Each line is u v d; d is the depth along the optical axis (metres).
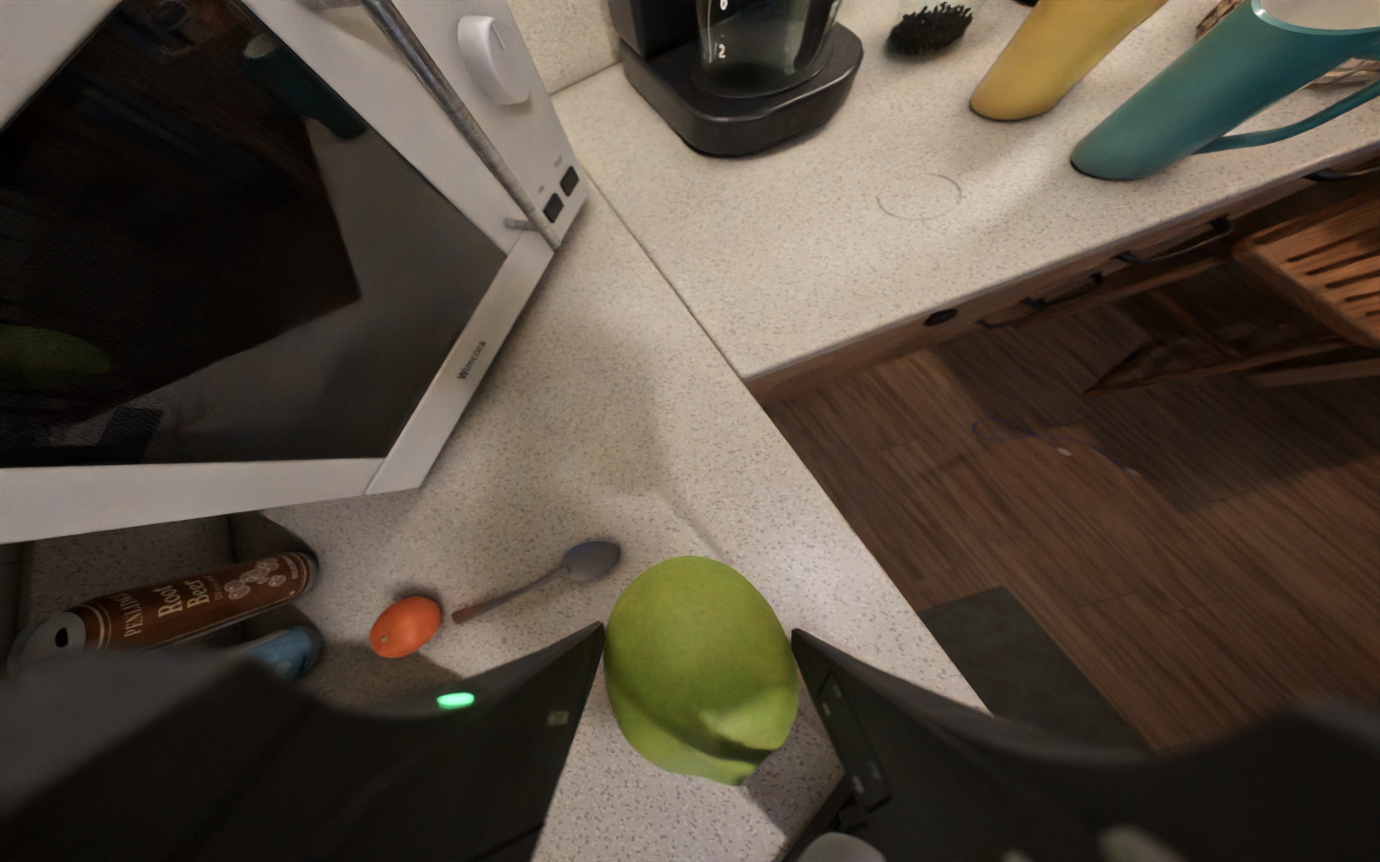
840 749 0.071
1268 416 0.904
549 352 0.314
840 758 0.072
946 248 0.270
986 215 0.271
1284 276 0.609
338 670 0.275
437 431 0.279
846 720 0.068
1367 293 0.562
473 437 0.306
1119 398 0.975
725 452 0.262
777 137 0.309
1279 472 0.872
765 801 0.206
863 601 0.222
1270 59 0.180
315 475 0.204
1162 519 0.891
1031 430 0.995
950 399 1.056
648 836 0.212
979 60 0.308
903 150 0.299
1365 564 0.803
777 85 0.283
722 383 0.276
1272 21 0.173
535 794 0.061
